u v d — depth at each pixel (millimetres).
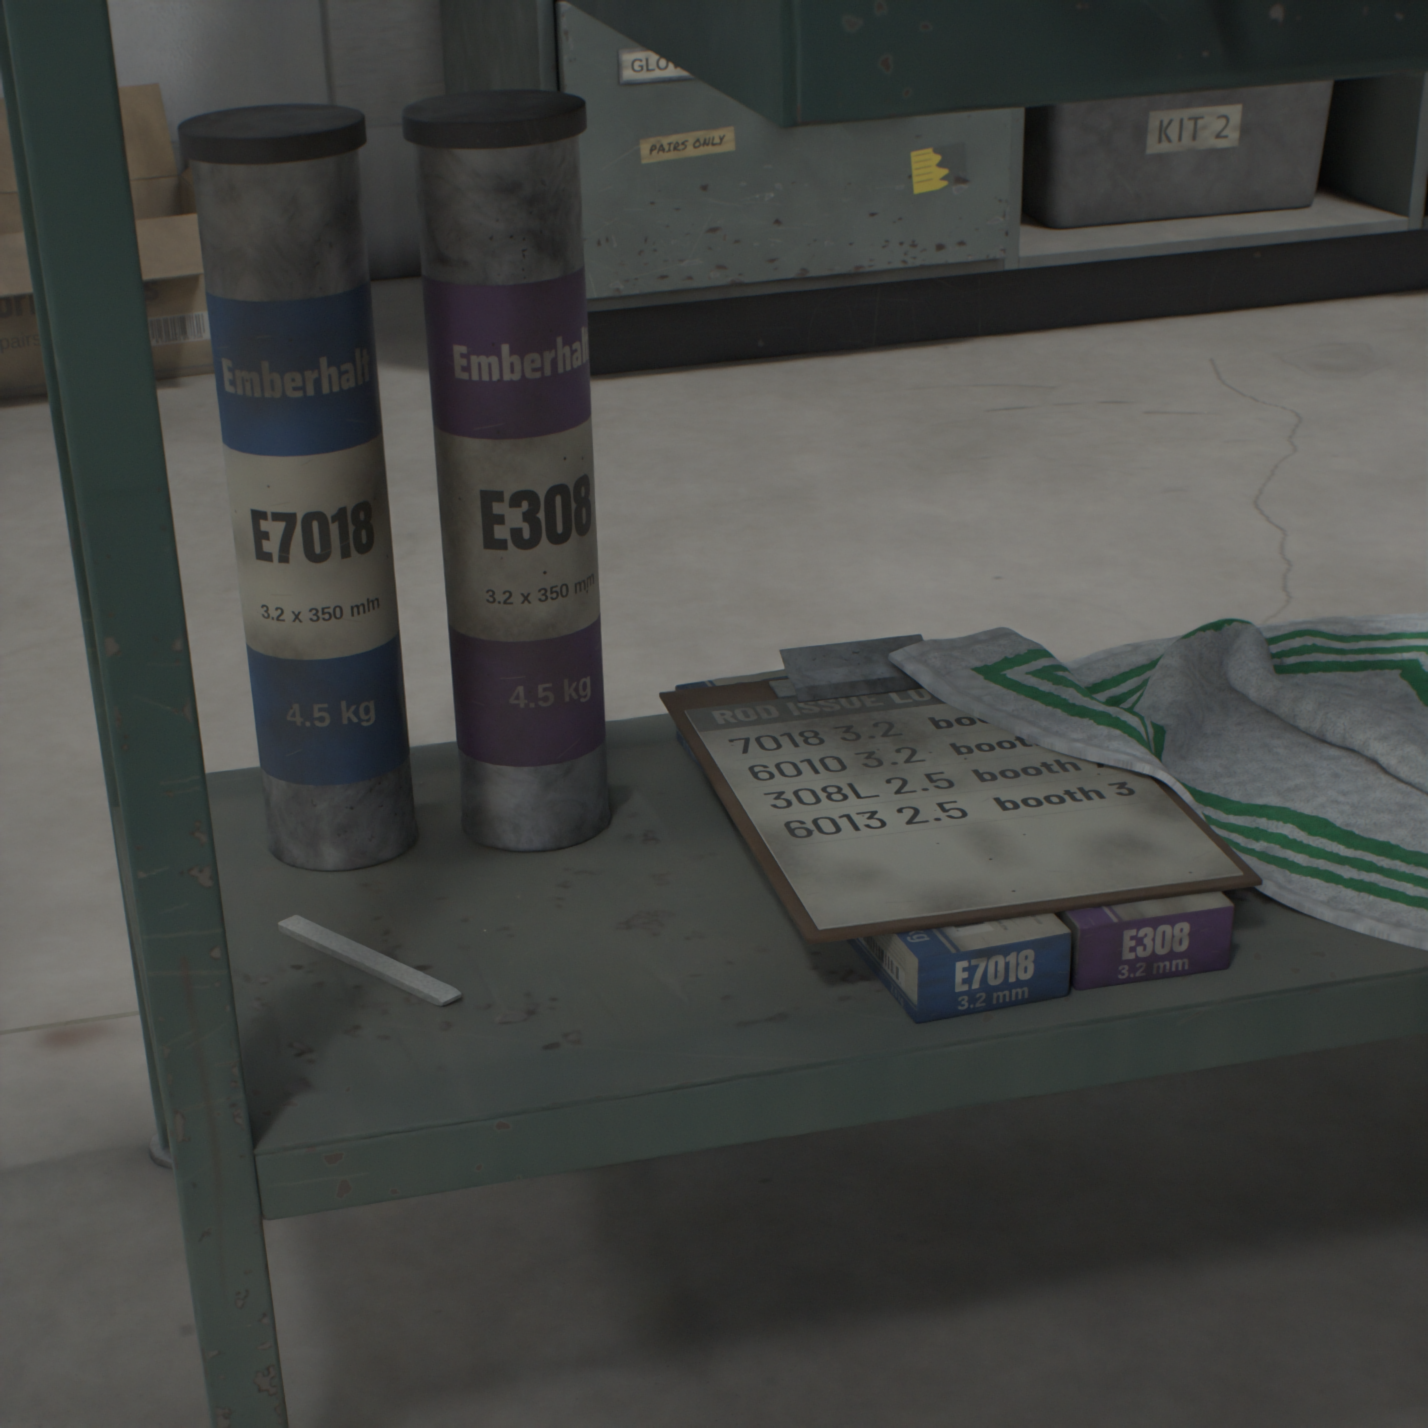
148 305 3127
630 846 1390
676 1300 1437
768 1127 1191
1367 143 3278
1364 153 3289
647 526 2610
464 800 1402
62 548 2622
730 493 2693
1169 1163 1540
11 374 3112
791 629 2340
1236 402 2908
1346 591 2369
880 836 1296
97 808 2054
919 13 962
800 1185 1534
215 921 1076
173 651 1017
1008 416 2896
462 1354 1401
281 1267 1481
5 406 3096
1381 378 2969
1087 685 1551
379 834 1375
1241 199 3251
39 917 1888
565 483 1298
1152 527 2546
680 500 2679
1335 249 3258
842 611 2376
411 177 3528
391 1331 1422
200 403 3073
